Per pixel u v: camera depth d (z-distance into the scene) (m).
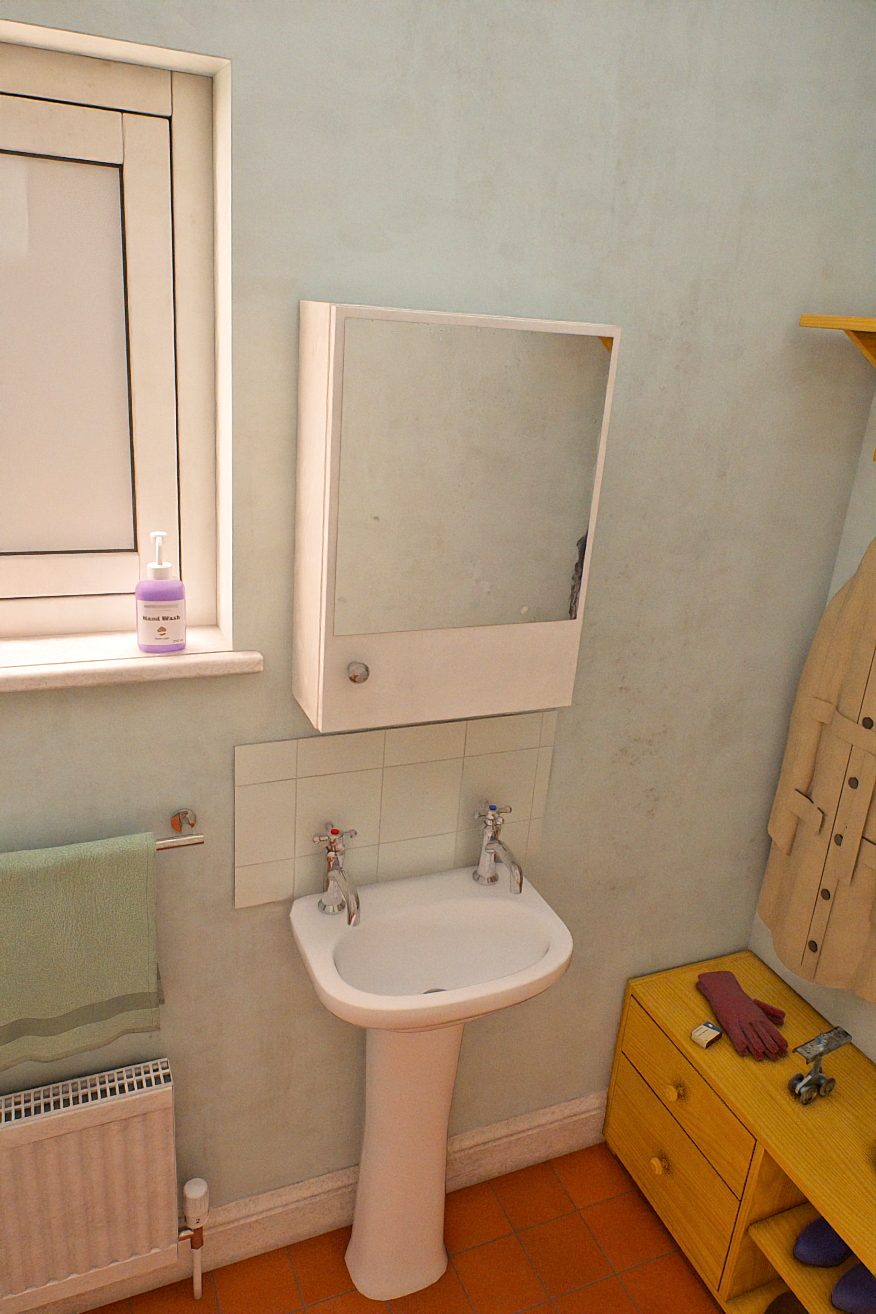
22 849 1.398
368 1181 1.754
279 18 1.155
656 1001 1.970
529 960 1.612
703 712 1.854
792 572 1.817
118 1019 1.474
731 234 1.507
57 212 1.258
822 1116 1.714
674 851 1.961
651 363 1.532
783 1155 1.627
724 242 1.507
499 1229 1.958
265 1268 1.842
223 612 1.462
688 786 1.910
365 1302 1.795
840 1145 1.656
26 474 1.355
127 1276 1.648
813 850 1.814
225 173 1.223
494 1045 1.951
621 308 1.476
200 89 1.252
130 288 1.306
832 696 1.760
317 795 1.559
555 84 1.315
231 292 1.244
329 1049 1.775
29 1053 1.431
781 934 1.920
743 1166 1.715
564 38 1.298
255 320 1.267
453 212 1.321
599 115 1.355
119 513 1.424
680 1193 1.901
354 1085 1.834
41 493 1.371
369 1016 1.383
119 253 1.303
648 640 1.734
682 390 1.573
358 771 1.574
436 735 1.611
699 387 1.585
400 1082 1.636
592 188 1.389
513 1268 1.881
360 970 1.569
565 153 1.355
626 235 1.436
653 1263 1.914
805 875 1.840
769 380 1.637
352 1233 1.852
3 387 1.305
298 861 1.590
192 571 1.474
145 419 1.373
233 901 1.576
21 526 1.376
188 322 1.346
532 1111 2.071
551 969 1.489
